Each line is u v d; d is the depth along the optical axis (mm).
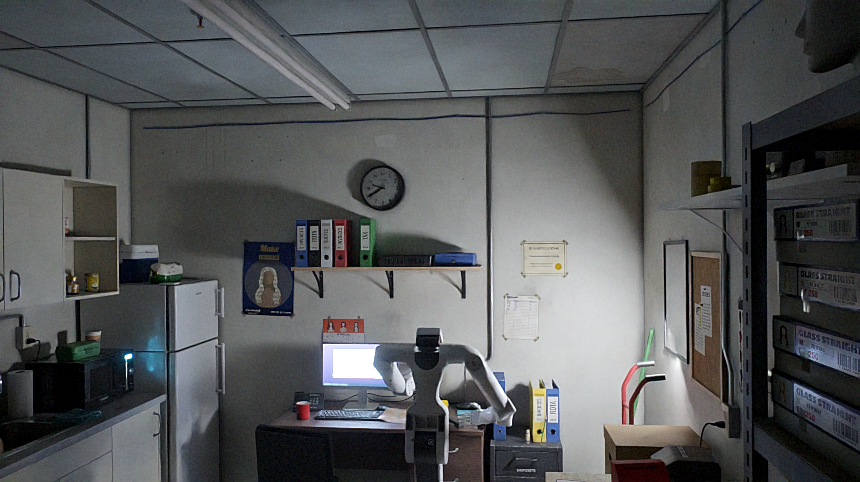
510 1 2497
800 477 862
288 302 4382
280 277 4385
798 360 944
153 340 3875
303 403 3910
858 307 777
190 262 4471
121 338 3900
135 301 3888
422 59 3293
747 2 2303
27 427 3241
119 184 4396
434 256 4215
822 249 866
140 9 2559
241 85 3834
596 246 4128
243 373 4428
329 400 4311
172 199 4485
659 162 3647
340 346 4122
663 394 3592
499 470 3785
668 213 3452
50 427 3225
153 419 3763
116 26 2759
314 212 4359
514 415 4199
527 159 4179
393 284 4294
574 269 4146
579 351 4145
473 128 4222
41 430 3230
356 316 4327
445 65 3432
